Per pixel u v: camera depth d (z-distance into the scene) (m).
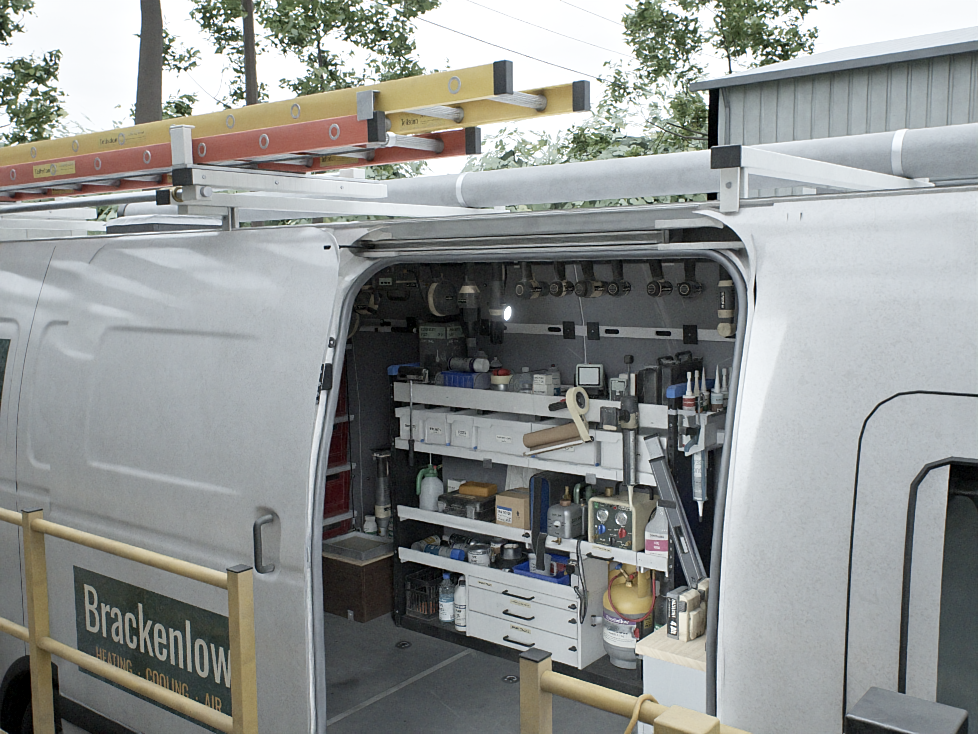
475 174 4.306
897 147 3.172
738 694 2.062
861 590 1.898
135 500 3.291
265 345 2.941
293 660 2.826
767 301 2.098
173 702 2.858
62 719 3.728
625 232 2.445
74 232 8.861
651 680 2.368
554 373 4.286
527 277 4.011
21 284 4.166
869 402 1.924
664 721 1.625
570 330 4.459
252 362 2.963
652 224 2.366
